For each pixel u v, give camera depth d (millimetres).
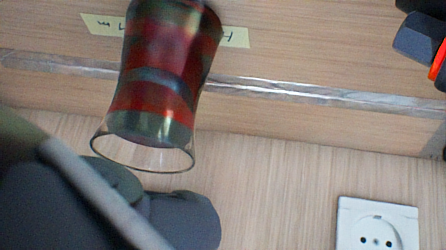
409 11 240
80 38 360
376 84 355
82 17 336
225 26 321
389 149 442
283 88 377
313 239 416
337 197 432
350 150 451
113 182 70
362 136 428
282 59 345
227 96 402
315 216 425
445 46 211
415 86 350
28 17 347
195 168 446
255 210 428
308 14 300
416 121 392
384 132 416
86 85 420
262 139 457
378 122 403
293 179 439
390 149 442
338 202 425
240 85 382
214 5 305
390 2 282
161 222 70
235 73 369
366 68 340
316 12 297
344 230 411
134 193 70
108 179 70
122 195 69
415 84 348
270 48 335
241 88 383
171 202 73
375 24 299
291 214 426
